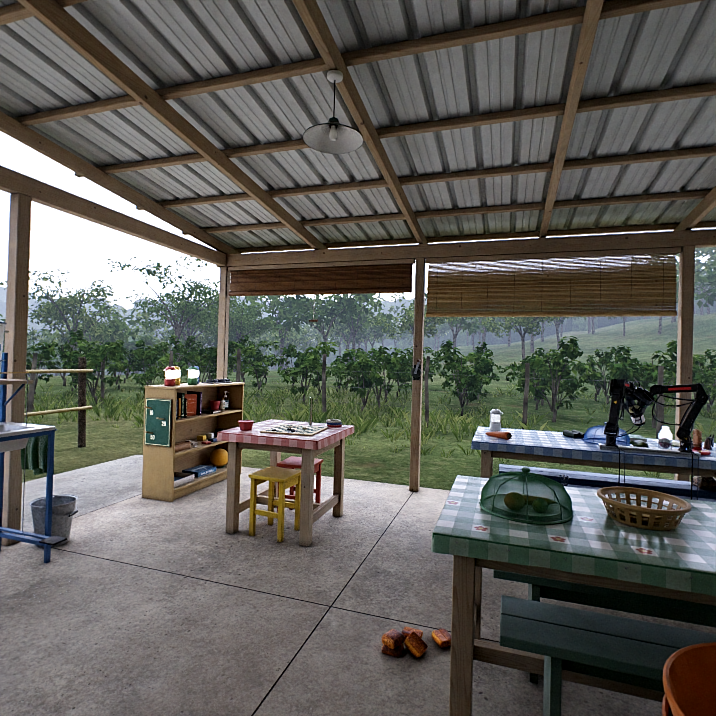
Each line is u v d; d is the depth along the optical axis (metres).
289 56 2.371
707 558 1.324
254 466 5.379
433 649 2.043
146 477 4.068
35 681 1.774
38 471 2.943
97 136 3.233
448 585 2.635
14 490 3.023
